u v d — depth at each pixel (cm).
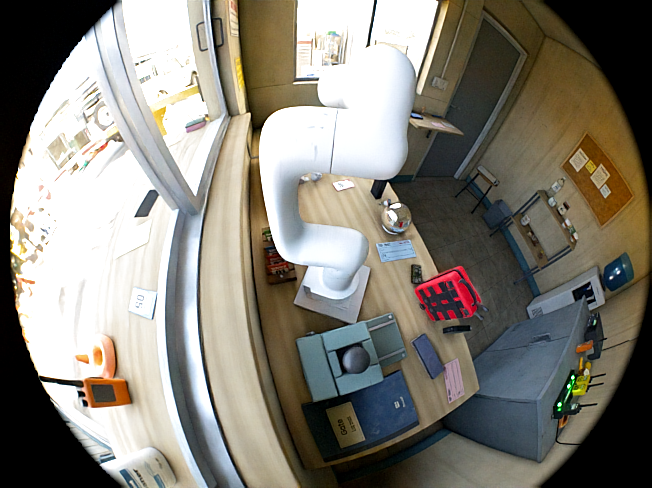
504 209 171.8
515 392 38.7
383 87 13.2
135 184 41.5
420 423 35.8
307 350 35.0
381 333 48.7
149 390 16.4
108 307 21.6
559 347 37.9
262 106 95.7
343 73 21.0
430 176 218.5
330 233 32.1
